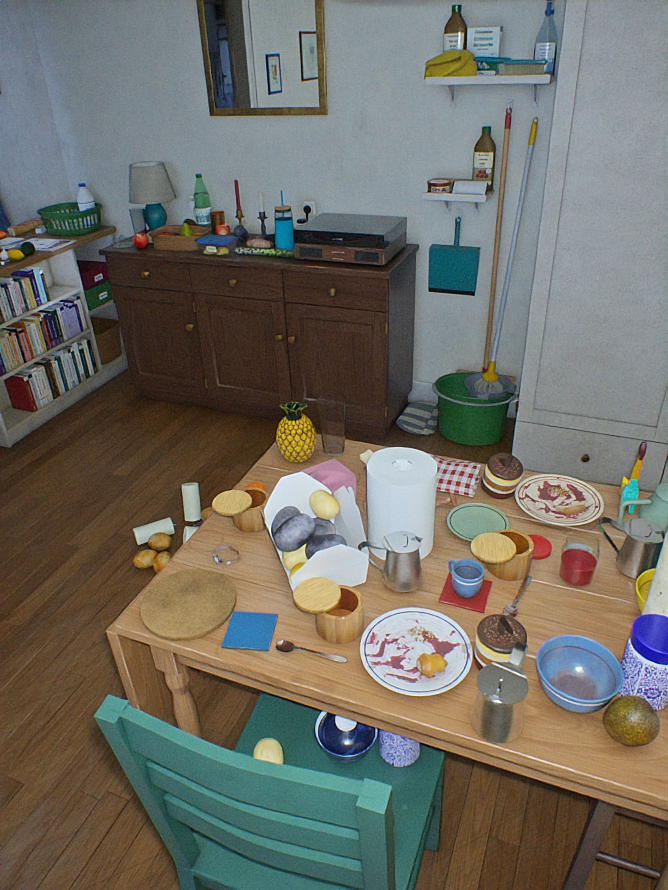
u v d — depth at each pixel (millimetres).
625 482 1535
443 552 1418
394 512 1324
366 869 871
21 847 1645
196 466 3130
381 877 870
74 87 3412
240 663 1185
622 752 1006
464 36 2576
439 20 2643
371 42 2778
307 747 1360
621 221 2238
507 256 3016
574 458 2746
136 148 3456
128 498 2929
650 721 963
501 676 1005
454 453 3137
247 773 802
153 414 3592
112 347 3985
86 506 2890
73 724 1950
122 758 935
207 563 1418
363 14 2735
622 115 2082
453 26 2564
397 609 1254
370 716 1192
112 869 1593
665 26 1926
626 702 986
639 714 966
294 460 1726
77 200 3602
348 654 1193
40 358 3438
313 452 1784
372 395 3131
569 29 2014
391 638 1210
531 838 1618
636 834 1613
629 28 1962
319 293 2956
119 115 3396
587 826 1340
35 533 2740
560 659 1126
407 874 1142
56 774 1814
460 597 1296
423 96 2809
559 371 2590
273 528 1381
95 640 2229
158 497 2927
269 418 3488
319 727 1319
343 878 941
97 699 2023
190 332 3347
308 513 1462
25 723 1957
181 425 3475
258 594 1333
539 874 1546
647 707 973
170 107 3269
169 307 3324
